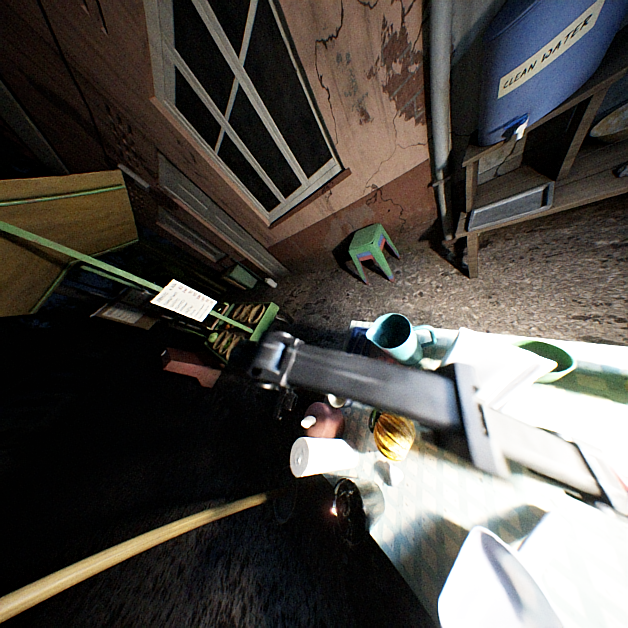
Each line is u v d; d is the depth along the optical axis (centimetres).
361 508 40.0
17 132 202.7
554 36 67.9
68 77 188.2
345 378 19.3
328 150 142.4
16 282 139.5
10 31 181.3
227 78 136.6
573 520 35.8
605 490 27.4
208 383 301.3
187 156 196.5
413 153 119.1
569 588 34.4
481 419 22.7
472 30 87.3
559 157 96.2
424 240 167.5
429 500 44.2
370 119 114.0
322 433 55.6
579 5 65.1
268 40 115.4
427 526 43.0
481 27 86.5
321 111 120.0
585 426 38.8
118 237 177.7
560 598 34.5
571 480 26.1
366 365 19.8
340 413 64.8
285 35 110.4
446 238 151.6
